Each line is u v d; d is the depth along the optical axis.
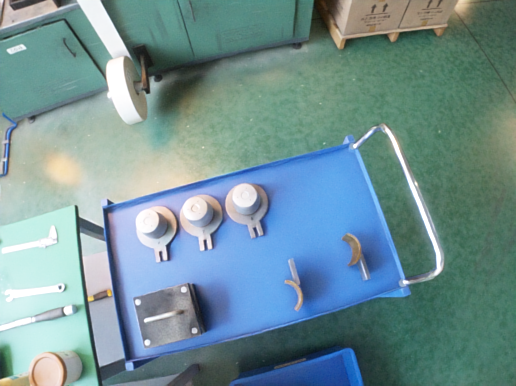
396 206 1.800
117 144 1.956
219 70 2.124
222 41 1.873
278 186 1.020
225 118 1.998
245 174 1.035
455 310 1.600
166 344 0.870
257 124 1.980
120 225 0.986
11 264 0.905
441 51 2.185
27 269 0.900
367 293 0.910
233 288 0.922
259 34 1.897
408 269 1.683
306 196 1.008
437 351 1.534
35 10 1.320
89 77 1.799
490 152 1.907
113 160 1.920
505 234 1.729
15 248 0.917
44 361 0.722
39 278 0.891
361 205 0.996
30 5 1.331
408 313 1.607
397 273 0.926
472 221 1.761
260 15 1.751
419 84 2.078
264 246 0.960
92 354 0.822
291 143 1.935
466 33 2.257
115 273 0.937
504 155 1.900
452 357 1.519
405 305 1.621
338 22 2.063
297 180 1.026
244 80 2.092
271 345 1.573
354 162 1.043
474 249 1.706
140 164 1.907
